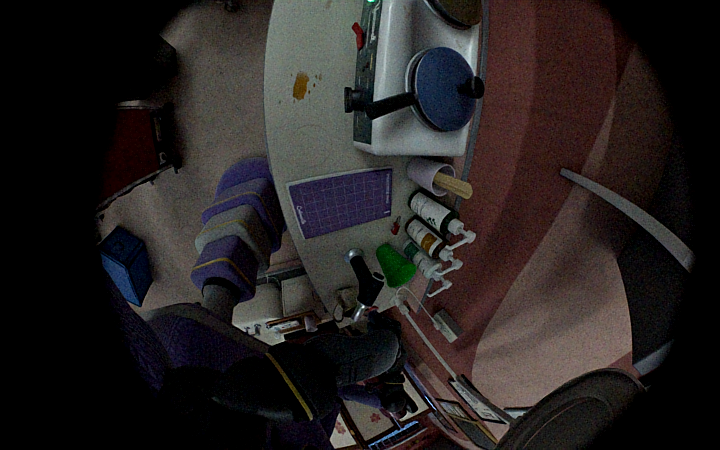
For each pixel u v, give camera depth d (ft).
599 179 0.340
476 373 1.237
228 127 1.671
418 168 1.013
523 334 0.775
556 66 0.300
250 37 0.889
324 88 0.585
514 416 0.613
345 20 0.386
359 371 0.293
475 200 1.044
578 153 0.403
